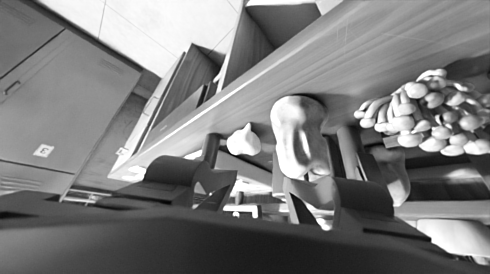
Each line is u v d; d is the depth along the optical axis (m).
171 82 0.932
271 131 0.329
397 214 0.355
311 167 0.198
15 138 0.762
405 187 0.297
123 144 1.443
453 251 0.302
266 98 0.244
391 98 0.201
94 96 1.028
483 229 0.307
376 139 0.324
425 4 0.131
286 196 0.118
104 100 1.062
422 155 0.371
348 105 0.243
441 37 0.152
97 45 1.150
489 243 0.289
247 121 0.304
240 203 0.605
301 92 0.227
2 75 0.784
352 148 0.266
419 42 0.157
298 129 0.215
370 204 0.056
